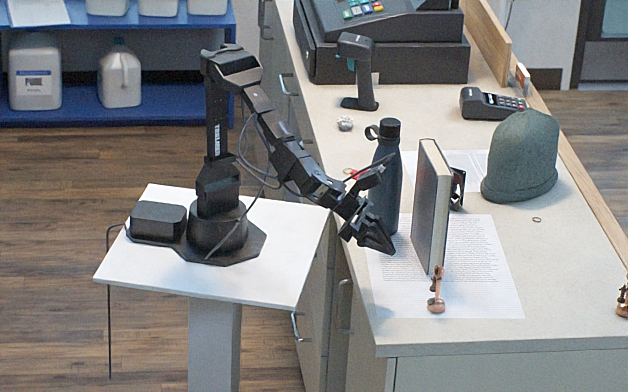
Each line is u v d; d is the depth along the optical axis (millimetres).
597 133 5776
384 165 2860
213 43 5834
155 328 4441
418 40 3854
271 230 3286
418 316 2915
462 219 3267
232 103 5605
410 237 3180
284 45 4383
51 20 5387
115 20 5425
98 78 5650
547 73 6077
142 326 4446
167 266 3132
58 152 5416
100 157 5397
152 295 4600
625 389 2954
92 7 5442
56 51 5493
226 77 2959
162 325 4457
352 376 3257
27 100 5548
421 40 3855
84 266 4730
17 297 4551
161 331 4428
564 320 2926
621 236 3233
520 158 3297
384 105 3770
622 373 2933
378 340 2835
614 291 3031
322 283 3690
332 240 3582
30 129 5571
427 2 3822
